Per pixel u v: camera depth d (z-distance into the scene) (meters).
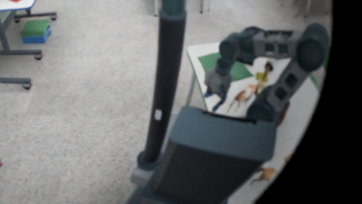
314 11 2.126
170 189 0.410
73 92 2.146
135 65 2.306
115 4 3.559
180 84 1.933
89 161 1.474
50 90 2.220
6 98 2.206
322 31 0.292
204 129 0.338
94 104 1.968
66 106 2.006
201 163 0.320
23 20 3.608
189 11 2.991
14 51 2.683
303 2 2.417
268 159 0.223
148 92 1.952
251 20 2.460
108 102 1.956
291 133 0.600
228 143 0.293
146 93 1.948
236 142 0.287
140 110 1.798
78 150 1.579
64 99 2.086
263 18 2.418
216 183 0.314
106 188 1.248
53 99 2.108
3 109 2.078
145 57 2.380
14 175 1.443
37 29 2.944
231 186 0.291
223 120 0.339
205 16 2.800
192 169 0.340
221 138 0.308
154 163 0.602
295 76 0.364
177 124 0.368
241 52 0.550
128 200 0.948
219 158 0.290
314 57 0.294
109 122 1.762
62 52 2.735
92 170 1.401
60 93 2.163
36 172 1.452
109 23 3.112
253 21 2.430
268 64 0.987
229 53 0.574
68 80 2.304
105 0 3.738
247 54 0.512
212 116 0.356
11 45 3.045
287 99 0.383
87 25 3.166
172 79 0.443
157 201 0.438
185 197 0.392
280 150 0.566
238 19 2.559
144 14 3.151
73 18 3.400
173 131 0.358
